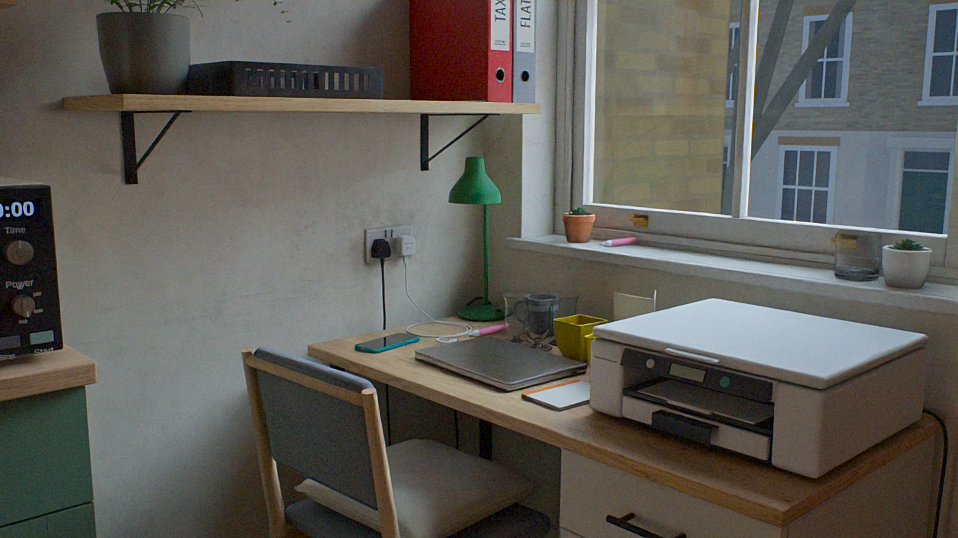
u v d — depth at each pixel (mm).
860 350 1384
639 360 1462
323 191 2070
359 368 1892
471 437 2507
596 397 1549
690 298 1958
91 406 1761
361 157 2131
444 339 2096
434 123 2273
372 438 1407
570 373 1790
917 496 1544
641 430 1482
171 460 1892
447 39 2074
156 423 1859
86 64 1675
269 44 1929
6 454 1262
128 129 1738
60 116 1655
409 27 2181
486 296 2336
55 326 1310
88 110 1620
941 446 1593
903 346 1422
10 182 1307
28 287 1278
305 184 2034
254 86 1621
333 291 2124
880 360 1360
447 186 2330
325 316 2117
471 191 2103
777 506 1190
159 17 1522
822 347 1402
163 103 1484
